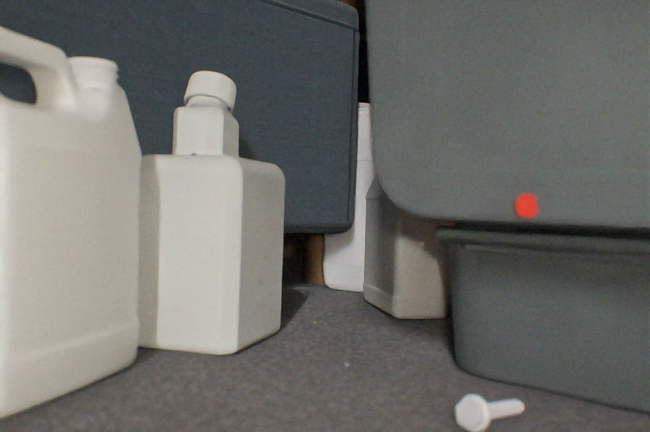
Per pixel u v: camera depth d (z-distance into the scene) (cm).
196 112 52.7
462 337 44.2
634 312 36.4
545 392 40.4
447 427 33.4
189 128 52.8
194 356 46.6
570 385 39.1
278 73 68.7
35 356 33.2
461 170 35.5
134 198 42.0
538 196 32.7
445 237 42.2
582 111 31.0
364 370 44.3
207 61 62.4
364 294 74.1
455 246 43.6
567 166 31.7
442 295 65.0
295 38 70.2
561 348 39.3
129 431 31.3
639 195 29.6
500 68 33.4
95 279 37.9
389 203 66.4
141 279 47.9
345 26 75.6
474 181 34.9
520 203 33.1
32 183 32.8
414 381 41.9
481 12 33.7
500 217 34.3
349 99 76.5
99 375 38.7
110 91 40.3
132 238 41.9
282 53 69.0
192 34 61.1
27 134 32.5
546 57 31.8
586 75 30.7
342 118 75.8
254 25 66.2
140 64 57.5
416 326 61.2
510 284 41.2
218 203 46.1
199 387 39.0
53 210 34.3
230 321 46.5
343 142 76.0
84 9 53.7
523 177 33.1
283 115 69.4
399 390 39.8
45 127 33.8
